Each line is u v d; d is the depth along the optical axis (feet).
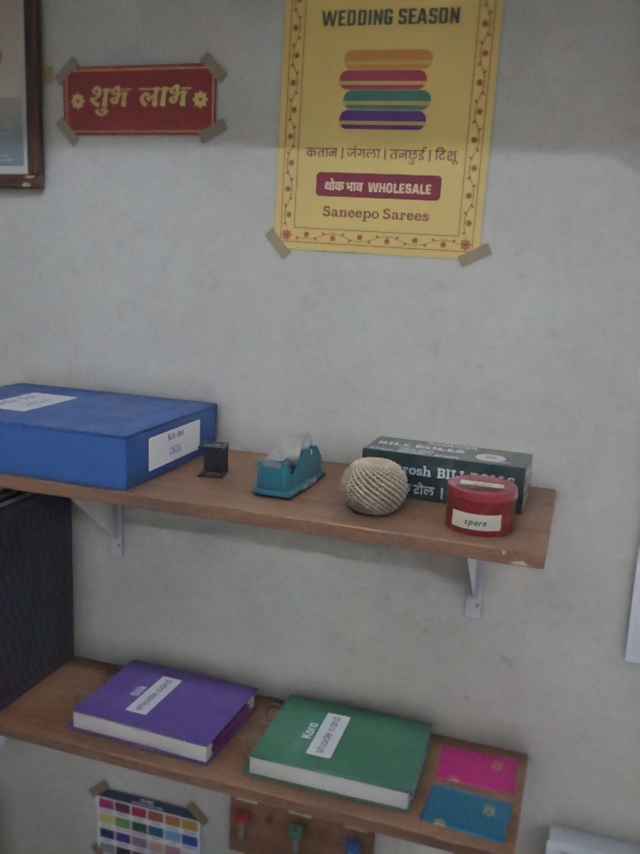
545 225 3.575
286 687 4.393
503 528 3.065
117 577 4.608
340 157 3.792
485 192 3.628
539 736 3.998
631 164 3.427
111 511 4.466
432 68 3.597
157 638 4.597
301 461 3.554
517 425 3.765
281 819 4.502
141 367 4.322
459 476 3.239
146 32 3.986
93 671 4.621
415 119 3.658
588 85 3.425
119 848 4.945
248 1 3.805
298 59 3.772
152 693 4.208
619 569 3.737
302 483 3.546
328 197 3.843
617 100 3.401
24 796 5.121
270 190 3.932
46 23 4.142
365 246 3.829
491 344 3.737
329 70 3.737
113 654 4.712
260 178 3.937
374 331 3.896
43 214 4.343
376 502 3.193
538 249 3.601
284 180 3.894
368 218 3.802
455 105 3.595
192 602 4.483
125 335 4.318
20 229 4.403
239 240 4.027
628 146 3.418
